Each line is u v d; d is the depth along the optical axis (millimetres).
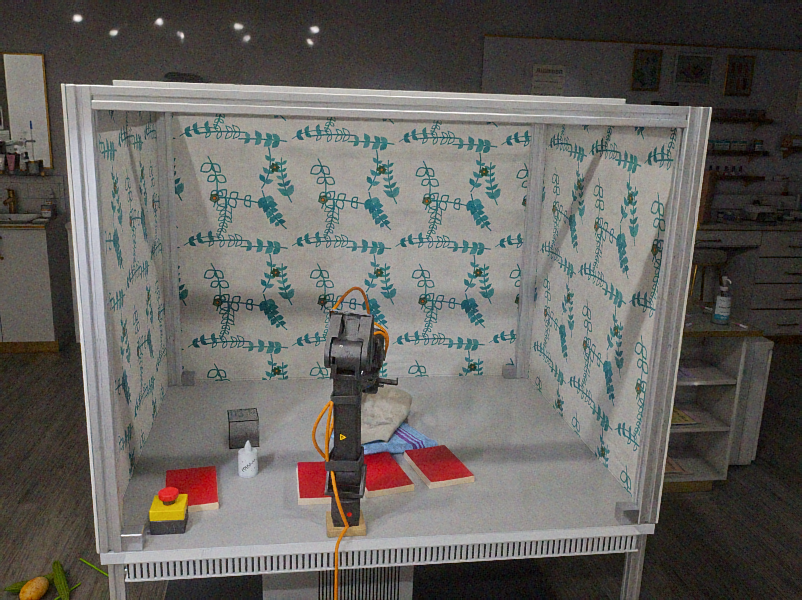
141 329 1922
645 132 1696
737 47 5479
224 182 2261
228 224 2294
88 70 4906
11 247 4671
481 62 5262
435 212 2380
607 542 1618
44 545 2823
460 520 1646
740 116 5560
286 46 5047
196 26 4935
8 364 4682
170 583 2261
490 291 2474
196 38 4953
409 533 1589
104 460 1446
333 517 1581
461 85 5281
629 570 1696
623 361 1813
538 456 1962
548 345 2330
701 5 5388
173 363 2345
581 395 2072
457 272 2440
